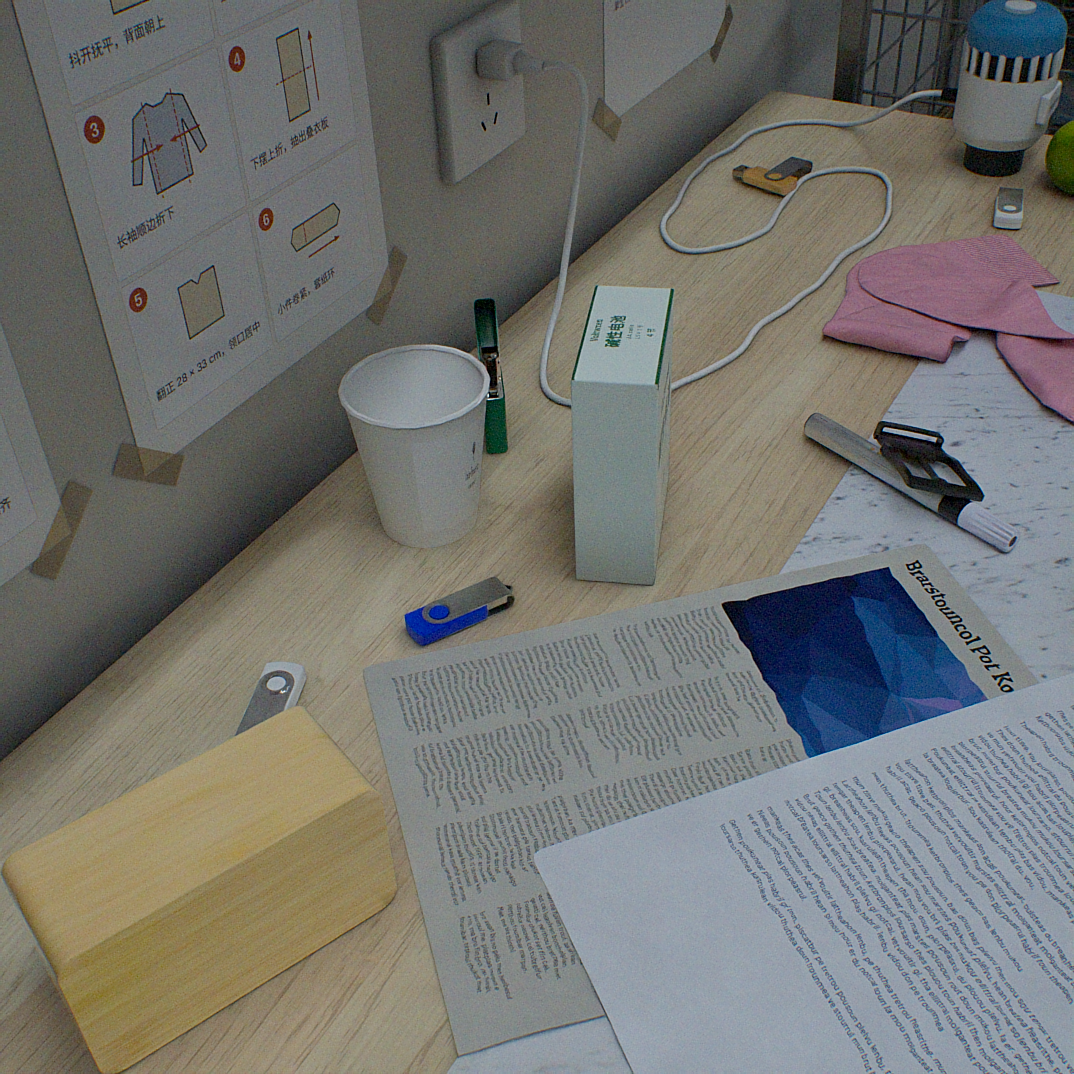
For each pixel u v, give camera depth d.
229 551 0.729
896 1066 0.467
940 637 0.634
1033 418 0.773
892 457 0.711
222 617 0.669
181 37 0.589
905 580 0.667
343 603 0.673
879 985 0.491
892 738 0.584
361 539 0.713
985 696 0.603
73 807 0.577
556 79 0.887
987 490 0.722
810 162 1.038
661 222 0.983
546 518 0.720
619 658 0.633
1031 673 0.613
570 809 0.563
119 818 0.479
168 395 0.649
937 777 0.565
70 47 0.539
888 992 0.489
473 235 0.853
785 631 0.641
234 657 0.646
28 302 0.559
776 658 0.627
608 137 0.978
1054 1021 0.478
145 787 0.490
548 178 0.917
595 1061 0.474
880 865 0.531
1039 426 0.766
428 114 0.771
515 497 0.736
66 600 0.630
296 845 0.476
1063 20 0.963
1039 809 0.550
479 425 0.672
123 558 0.656
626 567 0.668
